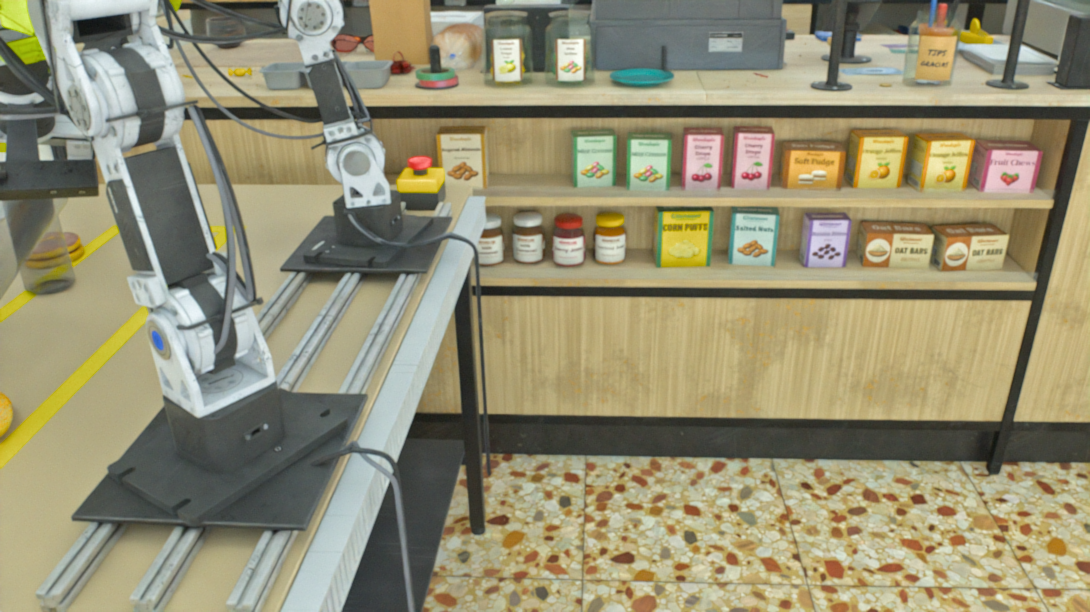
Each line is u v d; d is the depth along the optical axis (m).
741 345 1.927
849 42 1.927
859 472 2.060
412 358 1.024
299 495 0.753
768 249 1.901
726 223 1.980
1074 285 1.822
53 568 0.712
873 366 1.932
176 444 0.790
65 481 0.817
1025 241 1.875
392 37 1.950
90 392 0.960
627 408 2.015
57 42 0.667
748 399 1.987
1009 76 1.690
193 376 0.733
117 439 0.878
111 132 0.679
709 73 1.840
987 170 1.778
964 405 1.964
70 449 0.863
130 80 0.670
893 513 1.925
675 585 1.743
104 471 0.830
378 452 0.795
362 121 1.222
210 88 1.793
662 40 1.843
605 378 1.983
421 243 1.235
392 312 1.081
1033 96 1.642
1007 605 1.675
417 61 1.970
